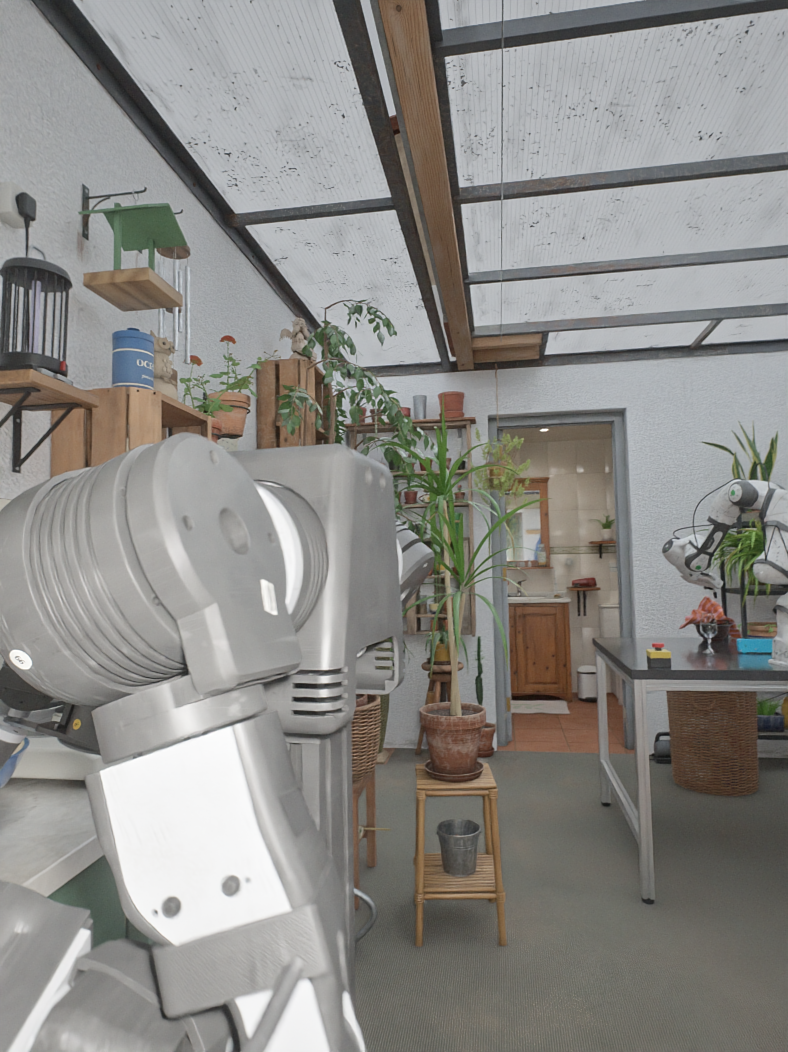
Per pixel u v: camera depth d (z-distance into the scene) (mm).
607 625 5617
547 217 2472
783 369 3930
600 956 1933
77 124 1562
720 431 3966
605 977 1836
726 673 2215
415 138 1909
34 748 946
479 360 4102
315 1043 226
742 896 2258
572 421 4205
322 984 230
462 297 3067
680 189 2300
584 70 1731
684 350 4019
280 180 2201
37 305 1250
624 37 1624
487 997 1761
